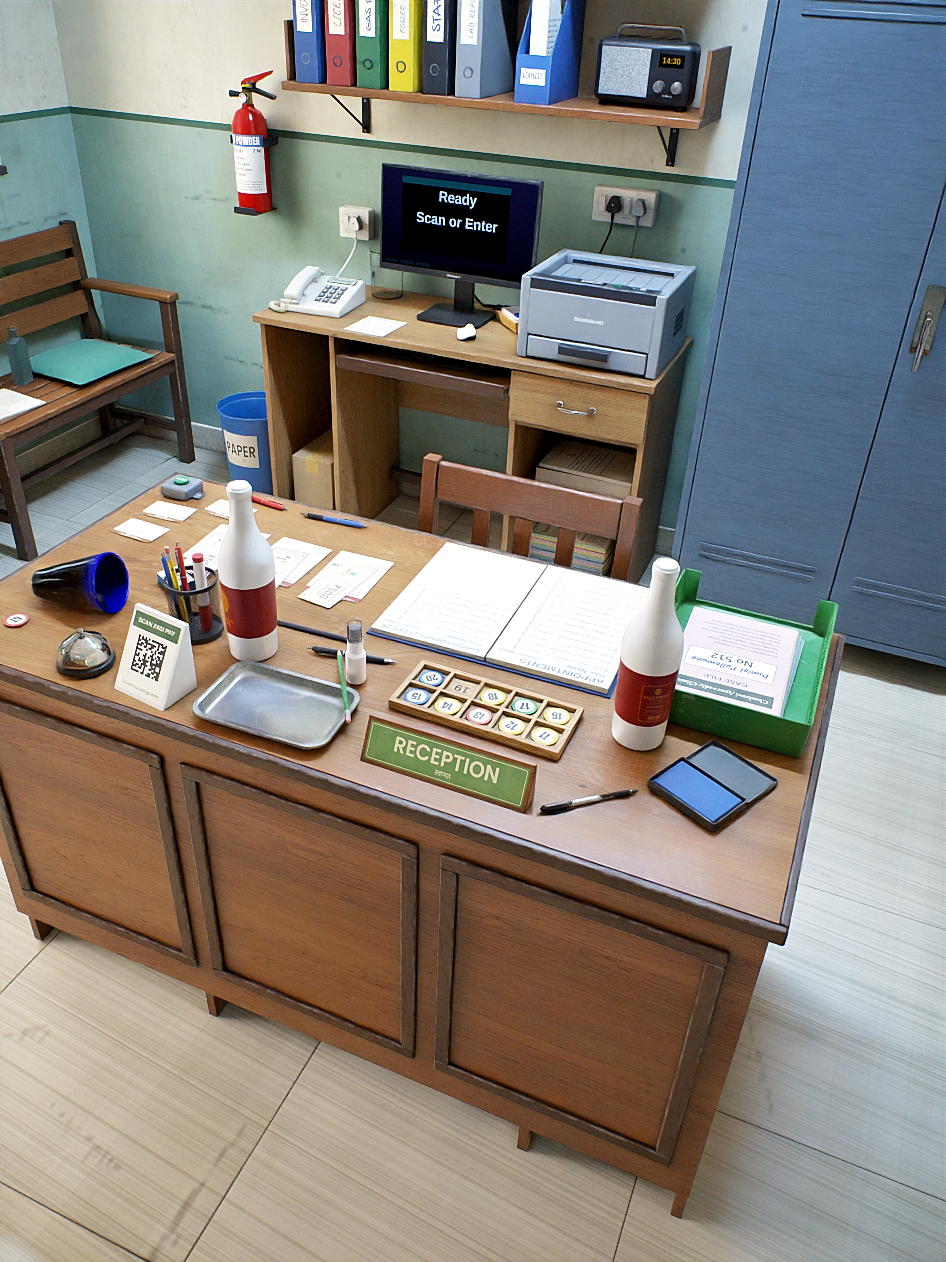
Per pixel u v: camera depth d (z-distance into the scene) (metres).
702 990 1.270
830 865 2.250
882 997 1.963
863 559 2.664
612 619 1.640
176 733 1.392
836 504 2.618
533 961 1.387
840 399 2.480
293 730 1.393
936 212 2.200
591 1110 1.512
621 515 1.778
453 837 1.322
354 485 3.336
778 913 1.158
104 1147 1.658
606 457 3.109
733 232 2.383
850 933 2.091
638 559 3.133
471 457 3.520
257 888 1.564
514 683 1.507
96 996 1.894
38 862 1.798
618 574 1.824
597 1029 1.407
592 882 1.261
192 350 3.763
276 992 1.693
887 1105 1.775
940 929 2.110
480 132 2.948
